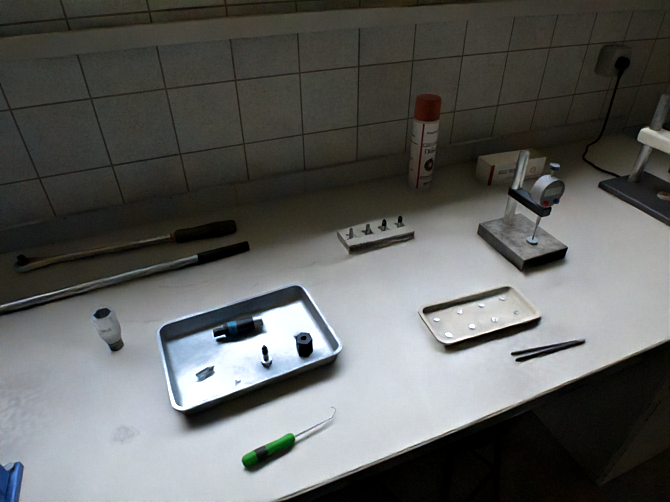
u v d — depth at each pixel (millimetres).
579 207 1104
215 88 971
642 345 735
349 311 812
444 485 1016
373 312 809
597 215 1073
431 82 1163
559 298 833
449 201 1132
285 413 641
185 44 901
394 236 975
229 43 931
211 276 897
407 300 834
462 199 1140
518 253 900
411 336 760
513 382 680
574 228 1027
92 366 712
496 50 1182
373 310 813
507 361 713
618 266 910
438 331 765
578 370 696
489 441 924
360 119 1146
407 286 866
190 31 869
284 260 938
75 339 760
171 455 589
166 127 978
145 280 888
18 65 812
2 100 833
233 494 547
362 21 984
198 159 1046
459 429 618
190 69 931
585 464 1316
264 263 930
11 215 954
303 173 1141
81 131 917
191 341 754
